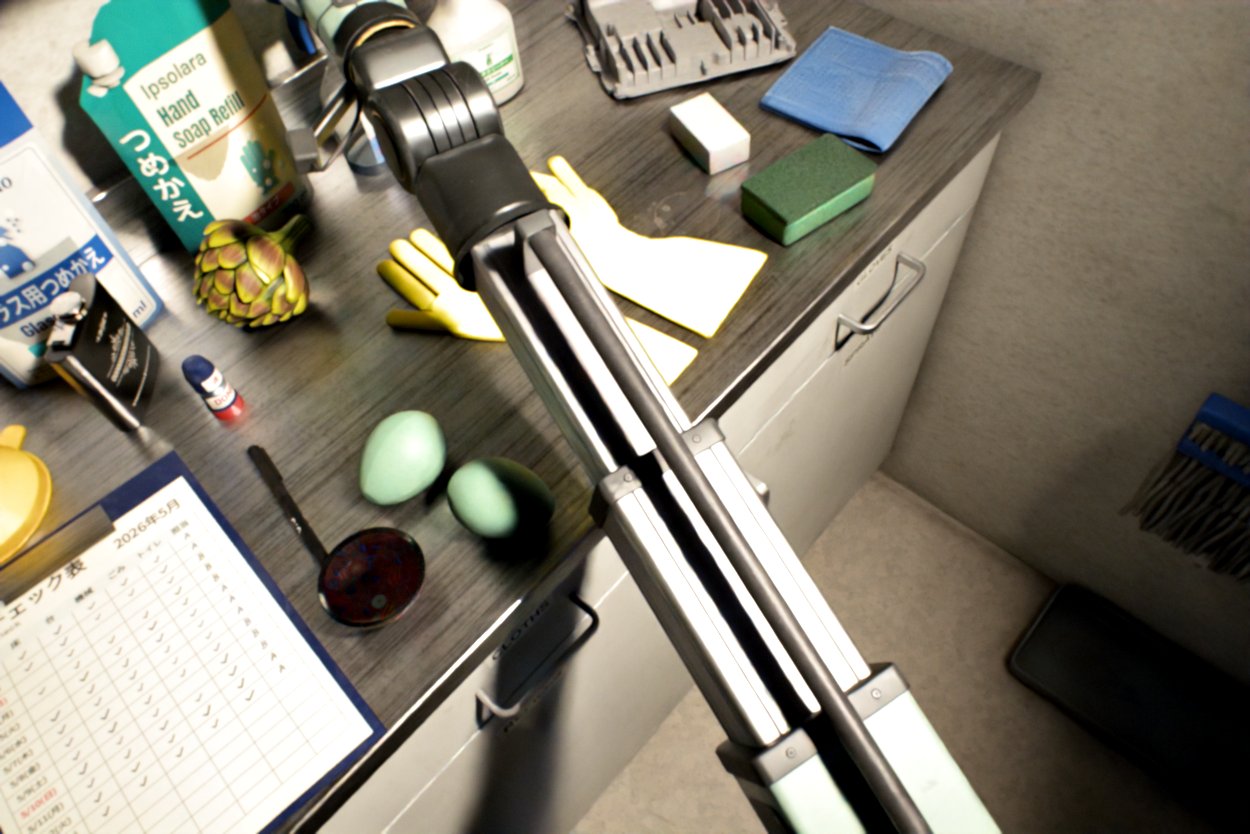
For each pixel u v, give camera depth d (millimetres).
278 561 645
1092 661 1388
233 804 548
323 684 587
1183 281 948
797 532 1305
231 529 660
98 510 677
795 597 467
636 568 502
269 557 647
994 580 1481
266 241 716
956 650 1420
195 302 799
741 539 436
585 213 812
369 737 565
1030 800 1290
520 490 602
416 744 659
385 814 687
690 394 700
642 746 1374
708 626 459
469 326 746
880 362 1119
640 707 1149
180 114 710
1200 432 971
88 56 638
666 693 1223
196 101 715
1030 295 1103
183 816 546
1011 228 1055
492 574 626
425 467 633
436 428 646
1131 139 883
